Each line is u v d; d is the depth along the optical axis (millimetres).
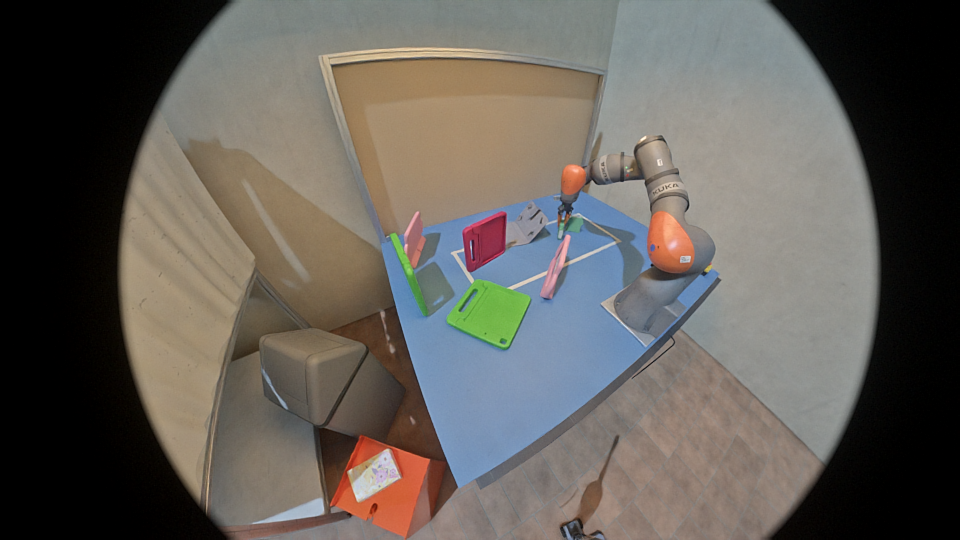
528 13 989
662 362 1495
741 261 1168
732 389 1286
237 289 773
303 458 835
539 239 1326
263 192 904
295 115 804
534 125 1332
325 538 723
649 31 1085
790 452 898
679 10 884
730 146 1016
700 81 1000
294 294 1313
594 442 1140
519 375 730
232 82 586
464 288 1023
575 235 1368
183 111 525
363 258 1458
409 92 901
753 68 750
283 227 1056
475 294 998
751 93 813
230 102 622
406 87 881
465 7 853
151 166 418
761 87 761
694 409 1223
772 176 882
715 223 1250
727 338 1364
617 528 812
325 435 1099
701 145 1157
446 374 727
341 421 775
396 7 734
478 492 964
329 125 912
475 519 871
